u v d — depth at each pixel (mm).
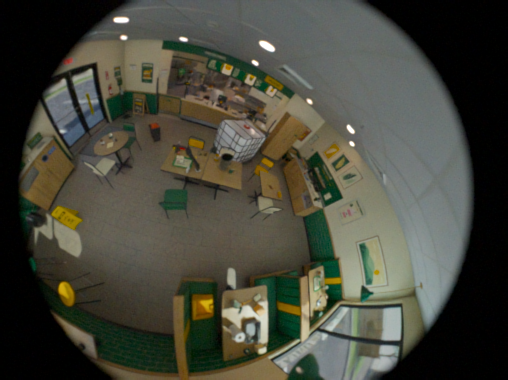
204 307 956
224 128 2399
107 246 919
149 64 1259
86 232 721
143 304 817
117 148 1123
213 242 1990
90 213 887
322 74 507
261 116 5070
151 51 939
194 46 1240
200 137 3298
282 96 4478
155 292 1040
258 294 1178
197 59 3718
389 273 833
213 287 1224
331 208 2737
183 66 2957
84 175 948
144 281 1041
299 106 2936
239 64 1879
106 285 601
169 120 3034
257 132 2760
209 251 1866
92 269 553
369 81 191
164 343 483
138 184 1719
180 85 3267
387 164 671
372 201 1666
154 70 1491
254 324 849
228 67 2777
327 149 3149
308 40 217
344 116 1011
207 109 3107
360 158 2049
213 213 2296
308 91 1355
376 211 1534
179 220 1878
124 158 1714
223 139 2561
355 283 1415
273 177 2698
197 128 3477
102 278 612
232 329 741
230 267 1876
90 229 799
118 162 1592
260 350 600
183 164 1684
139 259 1176
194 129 3375
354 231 1941
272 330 1082
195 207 2166
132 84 1544
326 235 2654
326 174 3088
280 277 1611
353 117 768
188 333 611
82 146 967
